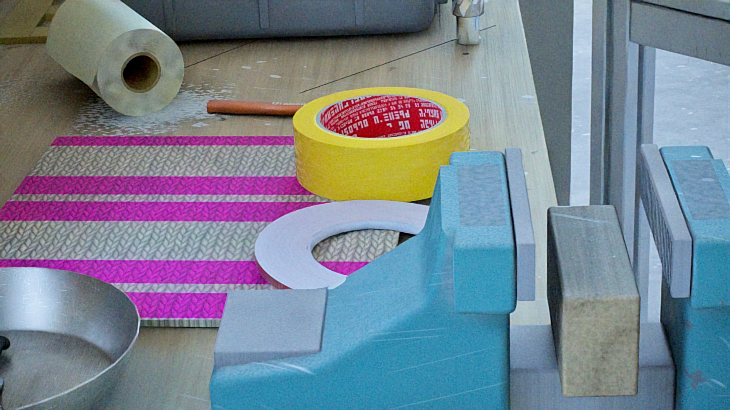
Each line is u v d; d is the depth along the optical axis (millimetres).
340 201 951
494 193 655
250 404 655
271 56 1252
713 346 639
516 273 616
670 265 614
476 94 1151
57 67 1248
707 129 3465
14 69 1248
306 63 1232
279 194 984
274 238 901
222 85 1193
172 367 799
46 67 1249
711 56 1294
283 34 1275
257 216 955
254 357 656
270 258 877
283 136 1076
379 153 950
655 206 653
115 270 894
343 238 921
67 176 1026
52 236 940
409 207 947
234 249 913
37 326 811
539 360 670
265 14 1264
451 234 624
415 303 639
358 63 1227
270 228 913
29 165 1059
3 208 982
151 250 917
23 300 812
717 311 633
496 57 1227
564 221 688
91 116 1142
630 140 1392
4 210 979
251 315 683
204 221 951
